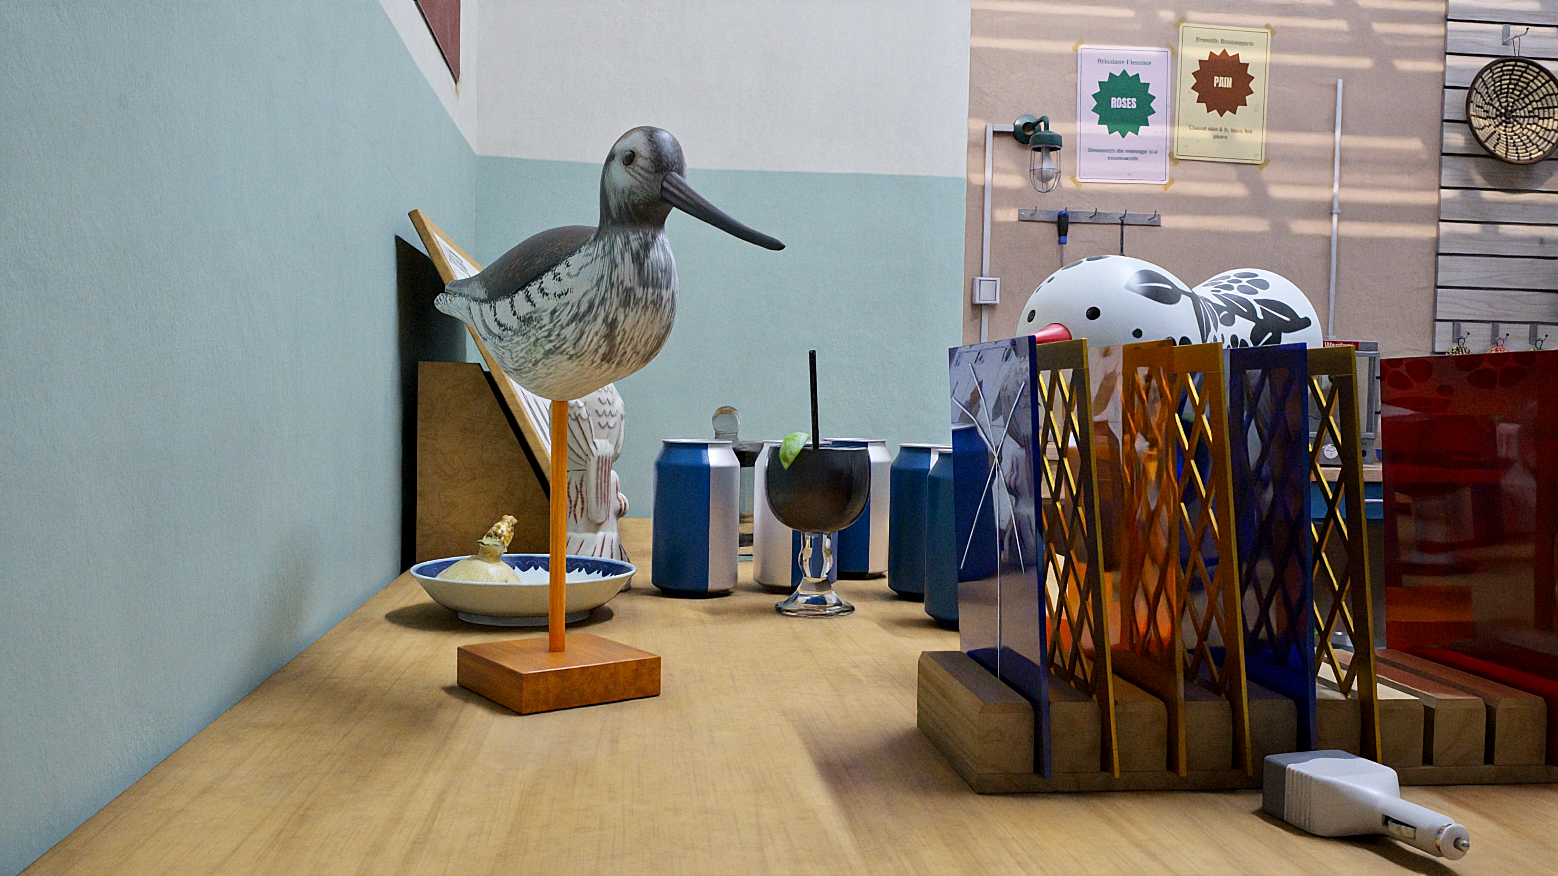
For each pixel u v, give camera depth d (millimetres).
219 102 580
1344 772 445
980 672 534
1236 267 4006
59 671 425
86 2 436
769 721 584
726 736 556
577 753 525
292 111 706
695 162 1589
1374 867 411
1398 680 534
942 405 1640
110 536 465
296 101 715
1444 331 4078
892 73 1614
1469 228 4074
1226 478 479
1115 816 458
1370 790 434
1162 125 3955
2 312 381
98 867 390
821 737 558
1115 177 3944
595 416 948
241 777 484
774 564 969
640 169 546
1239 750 489
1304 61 4005
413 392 1124
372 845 414
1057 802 473
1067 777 484
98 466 453
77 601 438
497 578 845
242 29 613
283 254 692
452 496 1066
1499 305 4097
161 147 509
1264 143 3997
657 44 1578
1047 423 518
